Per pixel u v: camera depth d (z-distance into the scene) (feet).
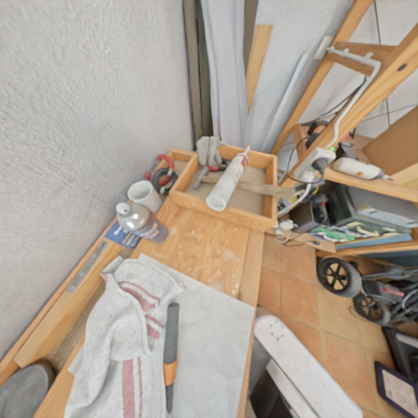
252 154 1.361
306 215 2.735
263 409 1.093
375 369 2.244
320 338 2.534
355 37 1.285
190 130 2.318
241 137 2.032
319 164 1.061
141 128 1.211
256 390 1.238
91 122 0.787
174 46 1.263
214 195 0.812
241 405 0.552
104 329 0.641
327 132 1.001
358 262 3.413
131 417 0.498
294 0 1.229
